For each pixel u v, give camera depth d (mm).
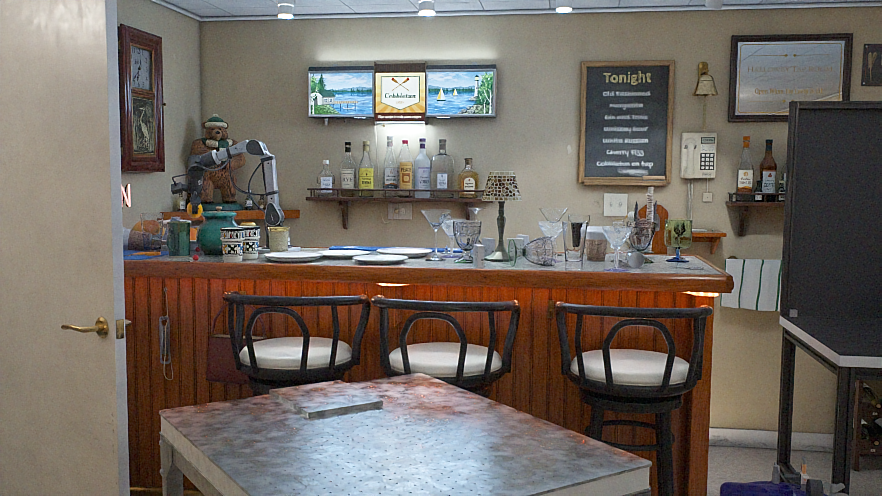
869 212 3283
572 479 1595
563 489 1566
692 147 4082
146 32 3823
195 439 1816
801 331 3052
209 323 3130
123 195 3774
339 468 1645
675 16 4125
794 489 2601
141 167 3794
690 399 2768
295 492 1519
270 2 4102
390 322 2887
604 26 4181
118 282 2404
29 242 2659
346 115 4322
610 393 2440
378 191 4435
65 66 2463
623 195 4235
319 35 4409
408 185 4285
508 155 4312
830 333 2986
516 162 4309
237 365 2654
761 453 4153
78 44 2414
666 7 4109
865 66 4008
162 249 3420
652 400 2482
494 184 3017
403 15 4314
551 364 2944
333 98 4330
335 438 1831
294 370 2579
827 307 3339
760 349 4203
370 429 1897
